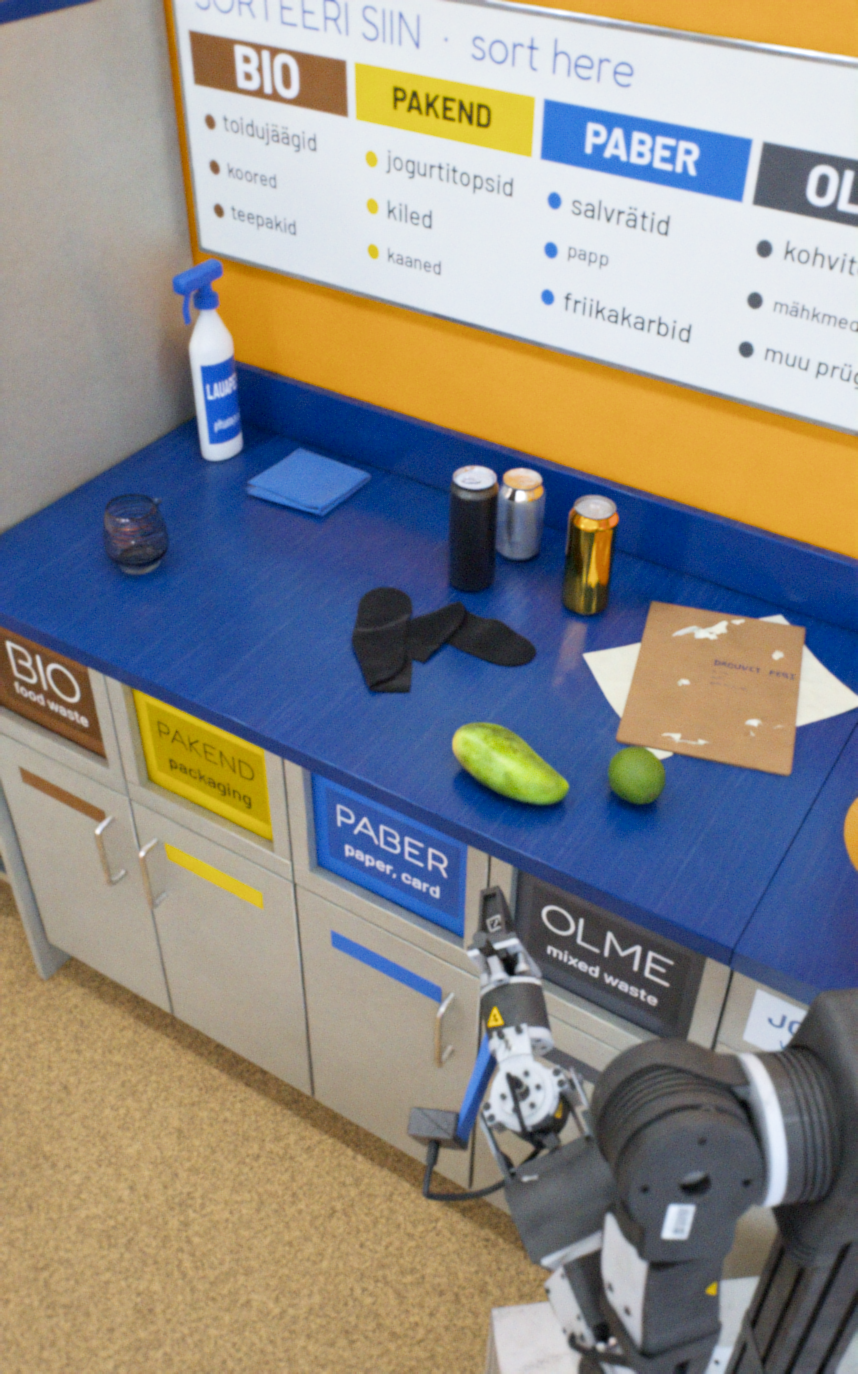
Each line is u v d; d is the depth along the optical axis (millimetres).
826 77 1357
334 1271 1938
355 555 1813
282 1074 2059
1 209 1648
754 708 1568
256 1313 1886
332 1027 1878
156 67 1793
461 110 1605
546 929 1498
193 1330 1865
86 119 1717
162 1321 1874
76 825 1962
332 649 1645
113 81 1734
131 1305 1891
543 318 1708
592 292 1647
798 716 1565
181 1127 2117
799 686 1604
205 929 1923
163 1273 1929
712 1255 828
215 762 1685
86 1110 2137
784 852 1389
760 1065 839
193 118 1836
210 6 1717
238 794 1698
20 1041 2237
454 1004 1661
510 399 1828
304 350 1987
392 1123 1946
